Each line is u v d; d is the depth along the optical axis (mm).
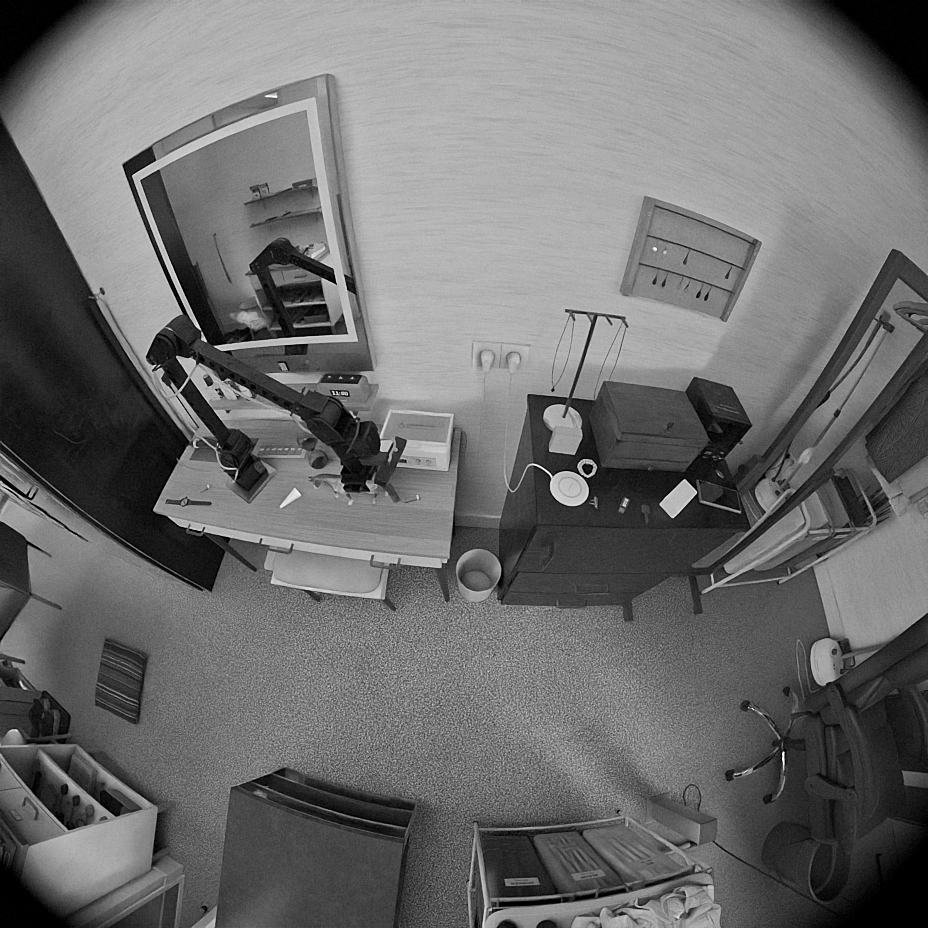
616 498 729
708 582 1452
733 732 946
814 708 587
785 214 368
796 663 1070
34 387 464
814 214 331
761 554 1071
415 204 549
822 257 397
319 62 278
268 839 512
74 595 1249
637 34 196
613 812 830
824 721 518
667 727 1040
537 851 658
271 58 251
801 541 975
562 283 669
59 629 1079
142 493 995
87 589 1297
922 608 534
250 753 970
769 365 709
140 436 970
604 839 638
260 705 1120
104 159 302
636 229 526
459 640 1358
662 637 1309
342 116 381
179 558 1209
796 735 821
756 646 1191
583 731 1088
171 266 579
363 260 658
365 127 406
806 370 674
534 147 428
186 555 1259
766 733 887
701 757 910
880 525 896
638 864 441
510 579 1126
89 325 629
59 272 447
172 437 1160
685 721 1041
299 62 270
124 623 1229
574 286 670
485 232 592
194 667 1174
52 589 1227
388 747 1066
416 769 1011
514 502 1135
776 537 975
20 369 404
